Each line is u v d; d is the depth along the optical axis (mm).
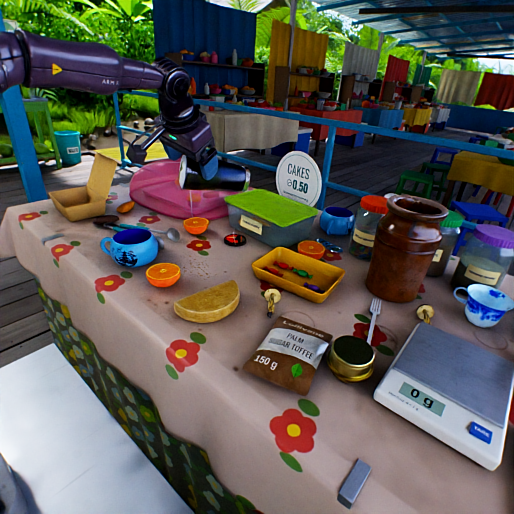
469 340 620
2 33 315
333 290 737
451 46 10132
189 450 686
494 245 686
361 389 503
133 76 432
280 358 513
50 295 907
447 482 386
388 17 6972
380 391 466
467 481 388
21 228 940
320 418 453
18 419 559
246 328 605
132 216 1013
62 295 871
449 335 573
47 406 587
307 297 686
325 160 2351
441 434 421
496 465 385
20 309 1724
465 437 408
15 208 1002
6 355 1447
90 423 567
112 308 649
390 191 4249
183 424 576
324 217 985
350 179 4620
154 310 630
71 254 787
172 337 570
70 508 451
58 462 504
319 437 428
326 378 517
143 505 464
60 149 4147
